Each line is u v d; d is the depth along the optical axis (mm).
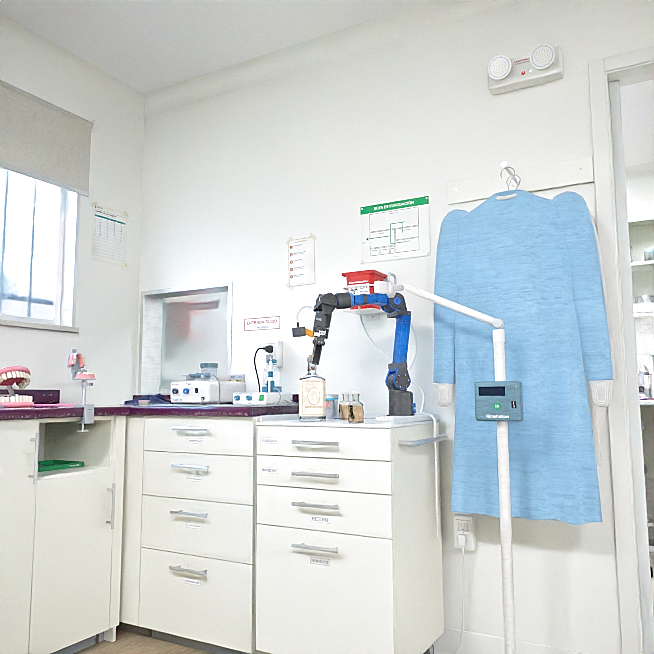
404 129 2525
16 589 2032
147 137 3256
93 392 2888
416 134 2496
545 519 1942
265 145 2867
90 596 2283
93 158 2972
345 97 2679
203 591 2242
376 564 1875
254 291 2815
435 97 2472
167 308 3239
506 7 2364
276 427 2099
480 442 2065
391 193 2525
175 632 2285
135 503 2445
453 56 2451
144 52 2807
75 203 2874
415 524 2027
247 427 2218
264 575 2064
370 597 1874
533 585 2113
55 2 2447
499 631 2152
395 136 2542
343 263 2602
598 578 2019
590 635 2014
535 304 2020
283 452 2076
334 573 1940
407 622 1920
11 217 2669
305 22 2587
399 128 2536
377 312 2461
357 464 1939
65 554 2201
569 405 1942
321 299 2141
